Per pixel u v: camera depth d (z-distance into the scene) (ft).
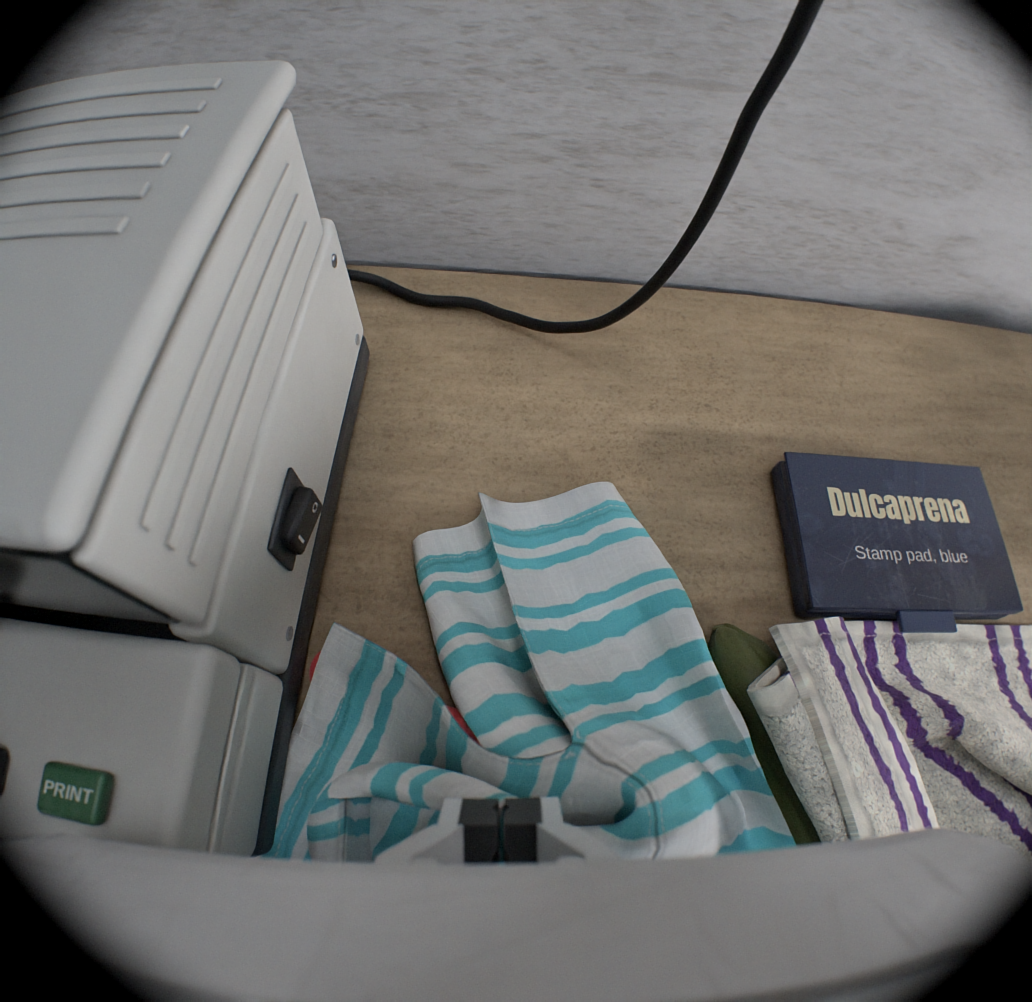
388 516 0.886
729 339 1.103
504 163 0.985
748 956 0.238
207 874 0.298
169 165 0.464
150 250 0.413
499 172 1.002
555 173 0.999
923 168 0.925
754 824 0.666
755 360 1.082
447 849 0.408
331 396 0.806
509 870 0.321
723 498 0.937
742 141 0.582
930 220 1.020
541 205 1.061
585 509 0.883
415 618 0.814
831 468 0.906
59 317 0.378
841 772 0.585
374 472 0.920
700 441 0.987
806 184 0.983
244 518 0.557
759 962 0.233
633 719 0.672
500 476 0.931
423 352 1.041
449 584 0.782
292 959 0.236
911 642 0.822
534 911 0.280
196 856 0.318
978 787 0.724
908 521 0.869
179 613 0.449
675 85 0.845
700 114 0.885
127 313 0.382
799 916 0.263
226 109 0.509
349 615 0.810
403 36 0.793
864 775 0.607
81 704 0.469
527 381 1.025
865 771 0.612
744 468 0.966
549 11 0.757
